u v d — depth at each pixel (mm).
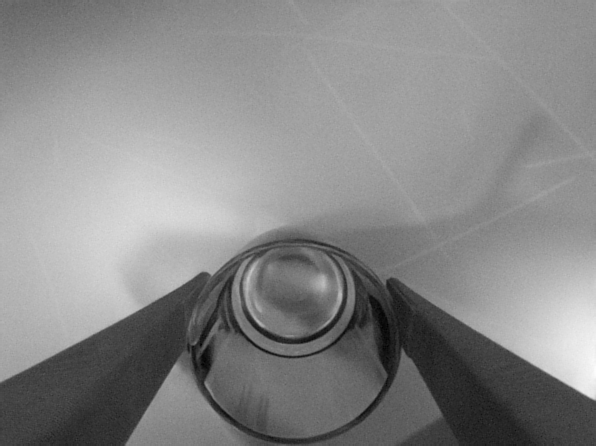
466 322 199
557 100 185
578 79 184
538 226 193
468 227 193
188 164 187
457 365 68
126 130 184
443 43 181
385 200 190
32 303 195
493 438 55
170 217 190
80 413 52
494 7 179
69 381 56
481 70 183
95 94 182
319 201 190
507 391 56
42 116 183
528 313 199
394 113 185
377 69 182
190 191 189
